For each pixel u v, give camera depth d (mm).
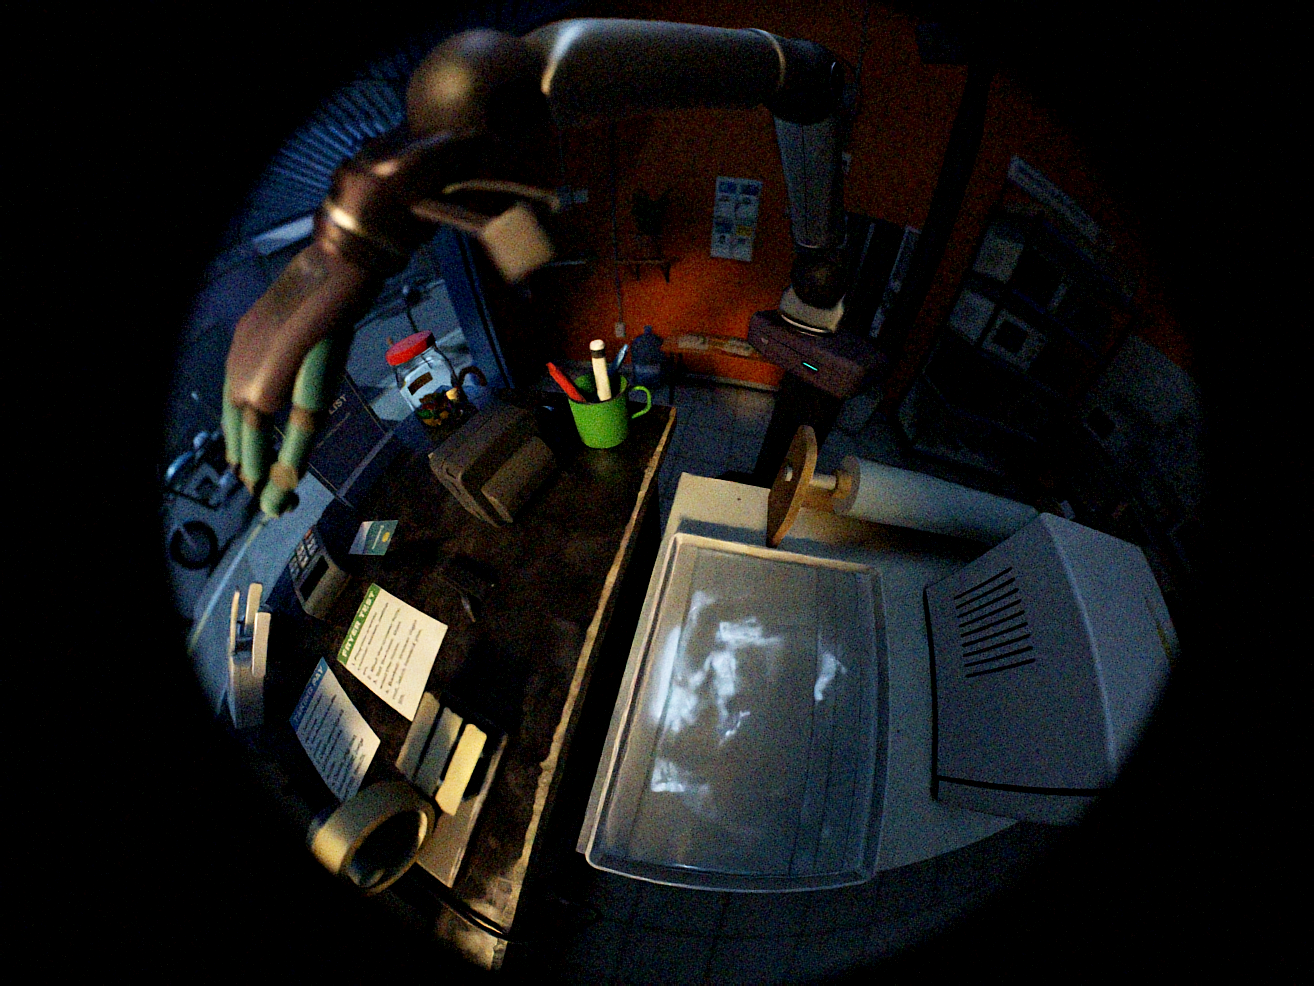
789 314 524
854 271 461
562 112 71
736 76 90
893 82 456
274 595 163
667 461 1706
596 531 298
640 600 608
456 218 70
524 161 1097
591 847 157
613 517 311
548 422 411
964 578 303
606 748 257
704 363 2183
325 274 54
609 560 278
